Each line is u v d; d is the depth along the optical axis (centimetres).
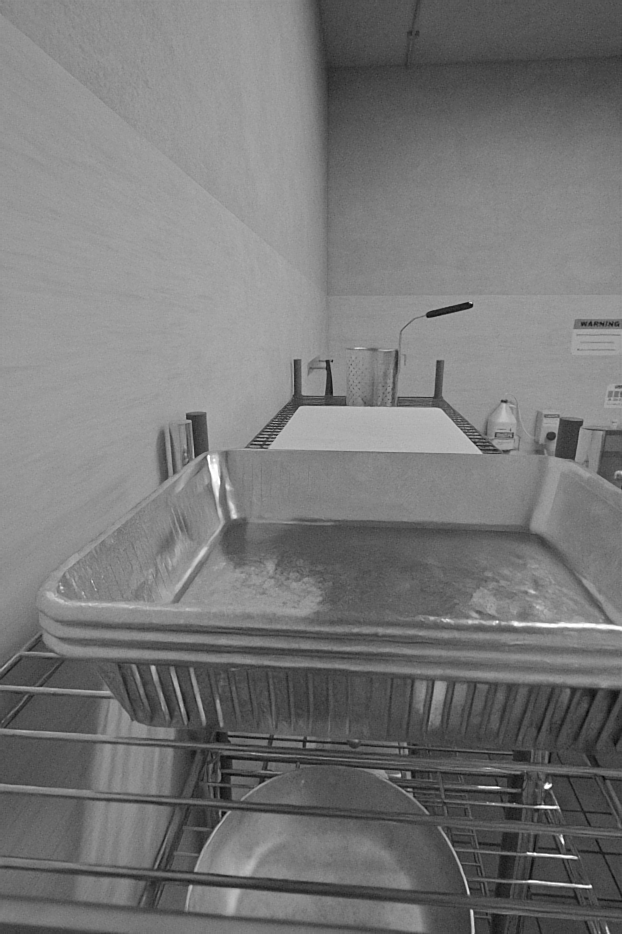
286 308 134.4
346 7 212.2
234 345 80.1
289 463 43.1
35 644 30.2
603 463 304.1
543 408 302.4
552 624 18.1
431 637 18.0
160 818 53.3
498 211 274.6
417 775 214.9
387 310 293.5
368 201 278.2
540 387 299.0
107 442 40.4
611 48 243.3
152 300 48.4
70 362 35.0
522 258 280.3
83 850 38.1
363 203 278.7
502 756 224.4
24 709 30.9
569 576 33.9
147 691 21.7
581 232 274.3
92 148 37.2
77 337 35.8
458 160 269.2
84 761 37.9
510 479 41.7
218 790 65.1
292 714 21.5
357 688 20.6
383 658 18.6
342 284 291.6
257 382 98.6
